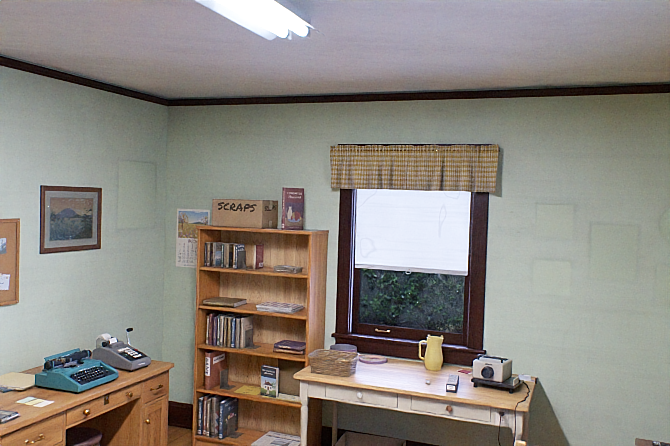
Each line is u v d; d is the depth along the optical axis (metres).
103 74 4.185
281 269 4.519
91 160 4.357
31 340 3.954
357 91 4.501
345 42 3.110
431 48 3.178
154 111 4.962
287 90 4.554
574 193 4.054
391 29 2.849
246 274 4.864
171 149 5.111
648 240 3.913
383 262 4.524
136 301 4.860
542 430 4.159
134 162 4.769
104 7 2.666
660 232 3.889
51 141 4.030
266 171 4.817
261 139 4.826
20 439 3.063
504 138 4.197
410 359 4.458
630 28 2.733
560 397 4.115
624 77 3.756
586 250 4.037
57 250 4.090
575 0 2.381
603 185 3.994
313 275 4.410
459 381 3.961
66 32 3.112
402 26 2.795
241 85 4.412
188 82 4.367
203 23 2.854
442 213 4.366
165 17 2.780
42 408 3.221
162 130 5.064
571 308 4.077
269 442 4.594
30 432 3.116
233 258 4.650
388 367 4.234
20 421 3.035
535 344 4.160
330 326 4.664
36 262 3.962
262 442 4.589
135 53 3.519
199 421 4.733
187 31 3.004
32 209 3.916
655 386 3.921
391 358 4.506
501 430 4.251
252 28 2.607
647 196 3.909
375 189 4.531
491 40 2.990
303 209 4.595
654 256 3.904
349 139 4.577
